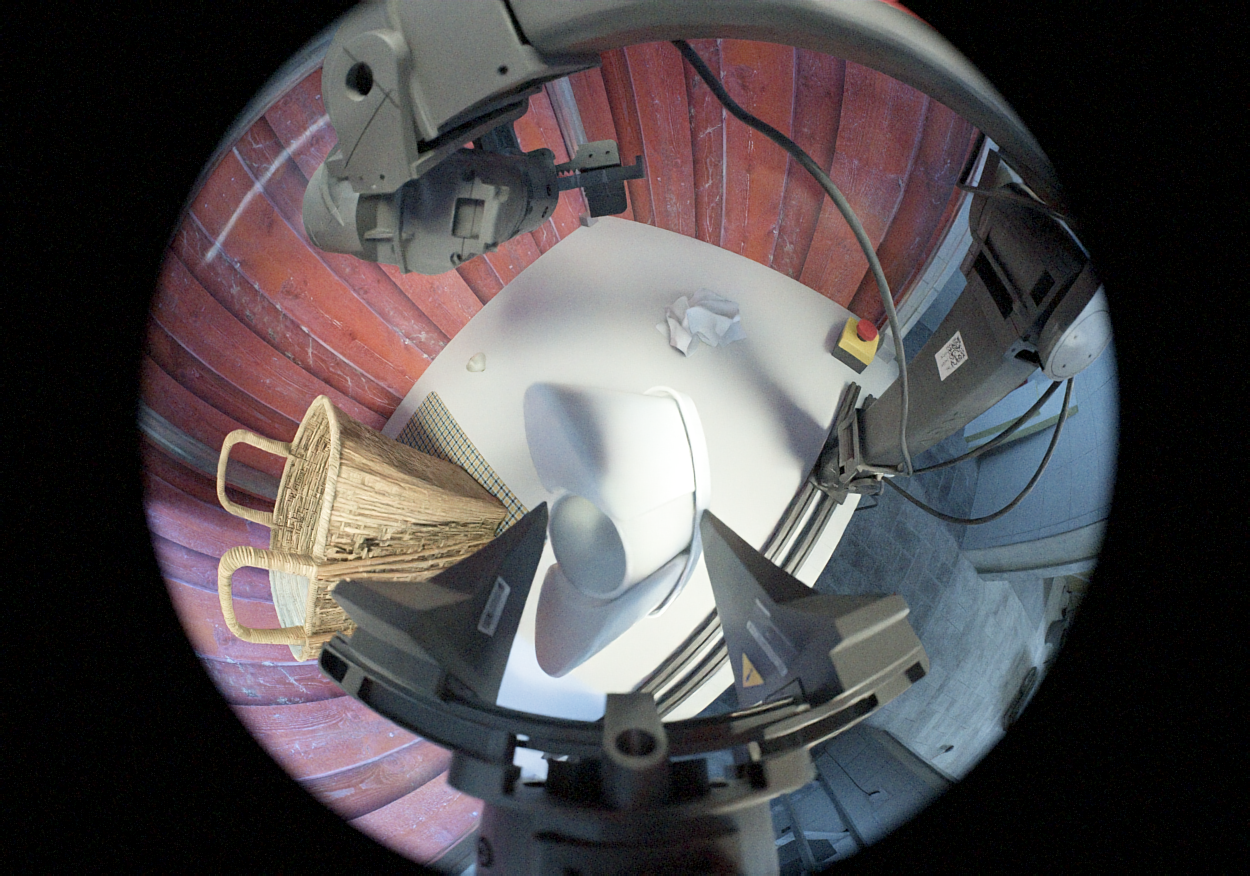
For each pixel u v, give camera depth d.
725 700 0.784
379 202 0.066
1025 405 0.415
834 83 0.119
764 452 0.387
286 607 0.121
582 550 0.118
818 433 0.379
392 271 0.398
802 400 0.405
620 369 0.485
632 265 0.593
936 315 1.125
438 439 0.501
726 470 0.388
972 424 0.868
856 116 0.145
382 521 0.196
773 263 0.511
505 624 0.069
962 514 0.778
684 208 0.541
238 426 0.182
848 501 0.332
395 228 0.071
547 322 0.566
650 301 0.537
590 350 0.514
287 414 0.304
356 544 0.165
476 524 0.350
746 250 0.533
